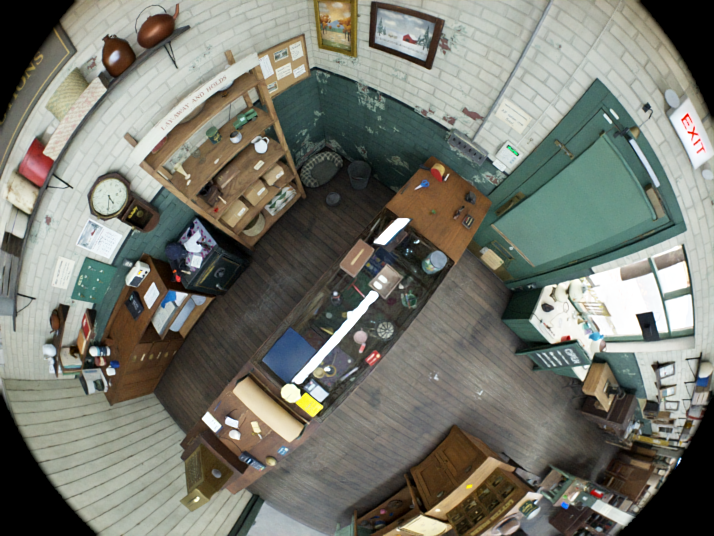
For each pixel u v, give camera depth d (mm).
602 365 1356
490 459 1109
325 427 1887
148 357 1450
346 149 2514
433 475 1411
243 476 966
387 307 1805
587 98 450
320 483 1656
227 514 944
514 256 1852
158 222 1280
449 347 2133
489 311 2233
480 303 2257
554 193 1044
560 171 909
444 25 686
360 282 1838
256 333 2133
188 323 2014
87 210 663
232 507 1095
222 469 829
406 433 1875
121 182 797
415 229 1435
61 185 384
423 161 1834
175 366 1956
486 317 2216
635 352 860
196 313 2050
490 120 1053
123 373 1106
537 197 1188
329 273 1350
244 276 2287
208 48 745
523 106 808
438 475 1365
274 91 1471
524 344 2121
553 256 1404
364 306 1804
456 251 1453
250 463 988
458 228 1497
